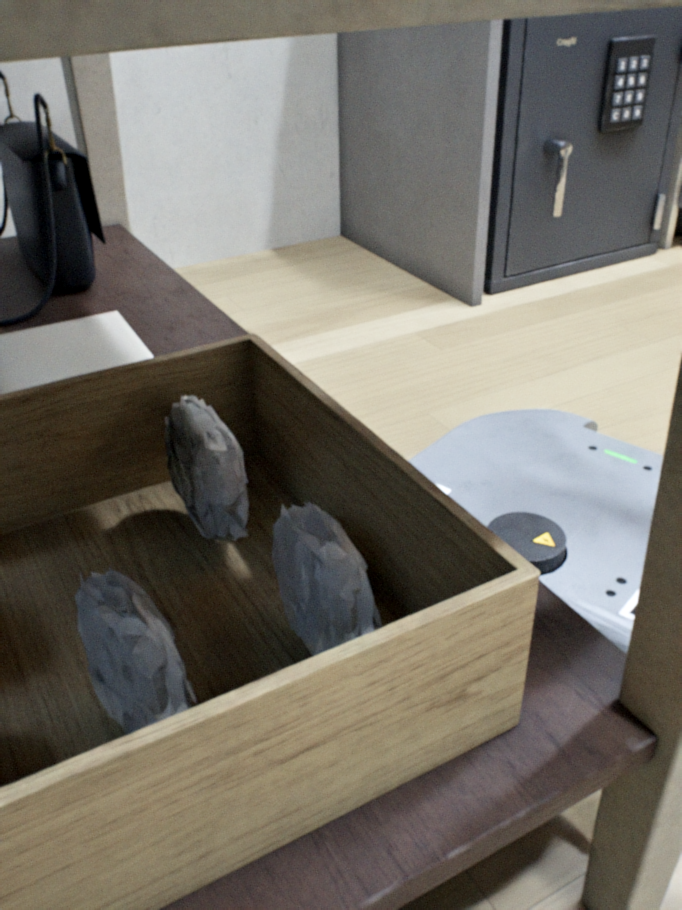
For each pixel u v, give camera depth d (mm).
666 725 508
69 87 1266
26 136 1103
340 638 488
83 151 1305
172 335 1011
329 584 488
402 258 1785
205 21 199
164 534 680
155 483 736
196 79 1667
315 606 494
